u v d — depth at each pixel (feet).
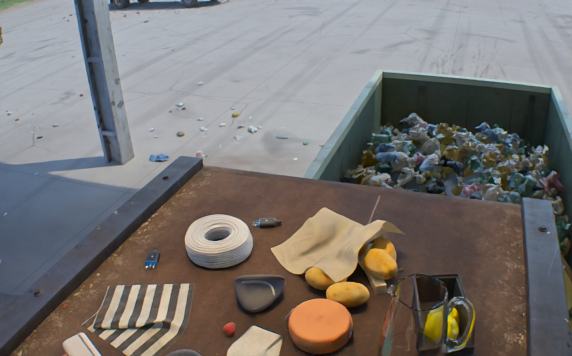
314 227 4.116
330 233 4.164
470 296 3.459
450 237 4.131
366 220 4.460
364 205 4.687
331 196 4.872
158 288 3.766
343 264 3.683
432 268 3.789
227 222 4.229
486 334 3.107
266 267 3.952
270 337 3.215
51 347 3.191
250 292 3.503
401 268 3.793
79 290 3.762
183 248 4.237
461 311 3.121
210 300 3.630
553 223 3.972
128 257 4.148
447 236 4.148
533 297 3.207
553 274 3.393
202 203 4.895
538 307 3.112
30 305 3.426
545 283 3.318
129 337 3.291
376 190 4.930
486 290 3.496
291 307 3.521
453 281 3.318
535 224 3.987
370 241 3.797
